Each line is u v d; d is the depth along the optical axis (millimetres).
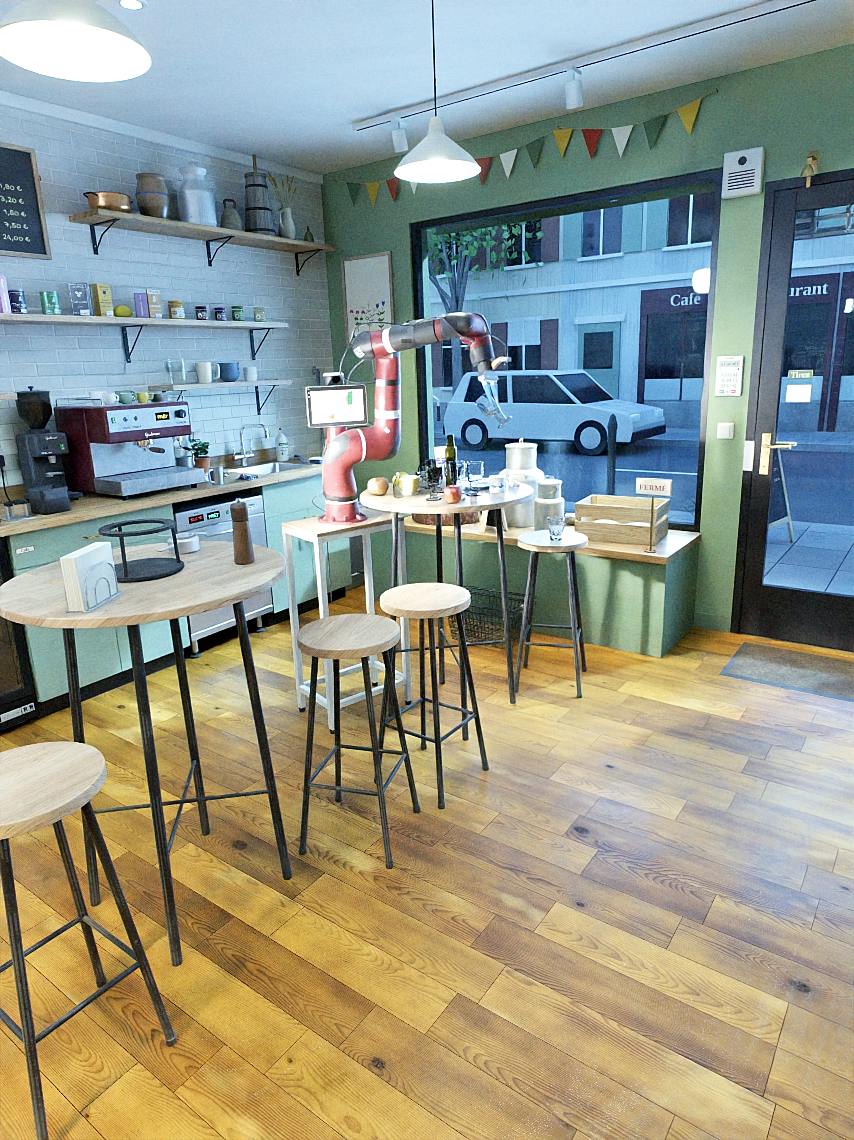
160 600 1682
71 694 1959
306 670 3749
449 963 1883
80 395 3825
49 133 3541
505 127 4112
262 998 1798
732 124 3485
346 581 4829
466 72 3317
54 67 1712
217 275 4420
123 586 1804
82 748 1588
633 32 2970
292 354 4988
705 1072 1573
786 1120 1469
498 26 2875
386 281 4860
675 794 2576
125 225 3798
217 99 3538
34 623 1604
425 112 3822
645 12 2801
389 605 2467
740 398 3748
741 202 3539
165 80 3287
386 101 3644
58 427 3676
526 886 2150
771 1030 1665
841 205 3319
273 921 2048
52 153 3564
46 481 3574
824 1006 1721
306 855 2321
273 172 4652
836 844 2285
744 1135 1443
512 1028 1693
